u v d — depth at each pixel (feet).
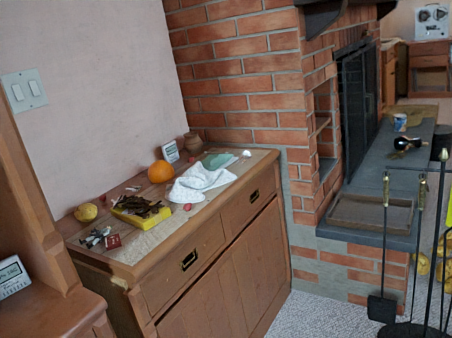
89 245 2.846
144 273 2.558
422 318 4.457
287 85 4.089
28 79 3.134
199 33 4.449
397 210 4.706
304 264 5.130
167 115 4.833
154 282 2.767
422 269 5.123
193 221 3.063
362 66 6.050
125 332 2.978
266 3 3.803
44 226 2.108
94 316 2.187
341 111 8.017
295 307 5.089
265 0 3.794
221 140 4.983
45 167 3.369
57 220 3.510
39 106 3.249
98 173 3.923
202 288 3.347
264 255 4.483
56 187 3.486
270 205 4.524
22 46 3.078
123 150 4.213
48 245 2.163
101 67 3.846
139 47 4.298
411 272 5.305
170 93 4.851
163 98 4.740
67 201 3.604
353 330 4.505
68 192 3.608
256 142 4.669
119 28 4.009
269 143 4.562
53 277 2.255
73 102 3.583
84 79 3.673
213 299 3.527
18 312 2.224
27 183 2.000
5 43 2.947
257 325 4.465
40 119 3.289
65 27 3.427
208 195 3.481
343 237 4.517
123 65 4.109
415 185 5.312
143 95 4.424
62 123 3.494
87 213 3.236
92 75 3.754
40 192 2.082
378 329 4.440
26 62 3.124
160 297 2.838
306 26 3.886
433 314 4.480
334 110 5.138
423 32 14.204
